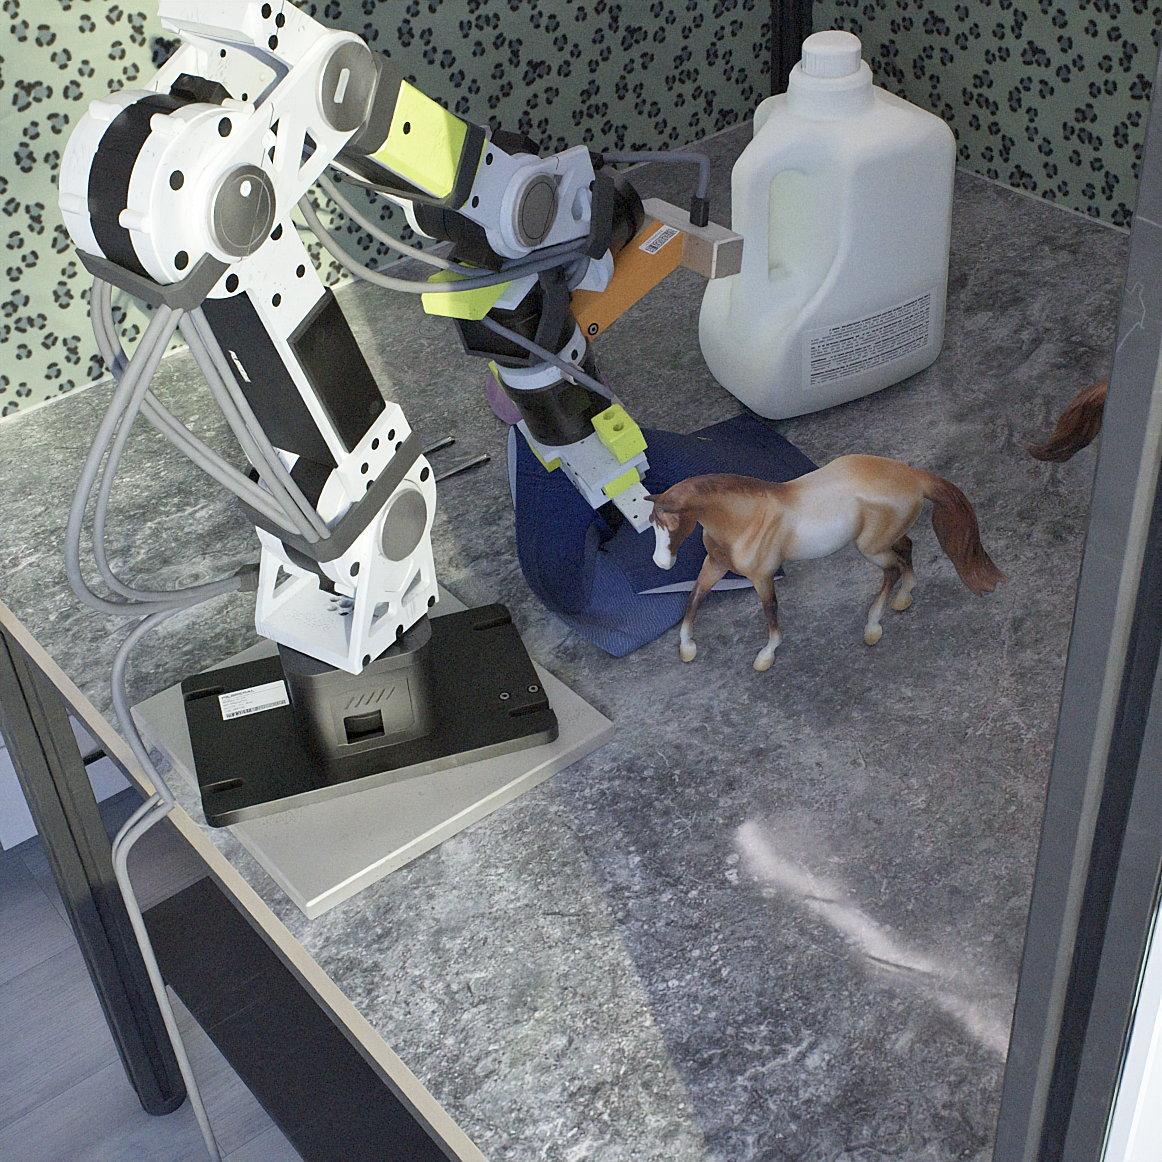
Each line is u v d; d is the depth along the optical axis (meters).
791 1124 0.793
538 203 0.939
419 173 0.850
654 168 1.651
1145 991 0.350
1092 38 1.420
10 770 1.896
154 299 0.744
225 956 1.624
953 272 1.443
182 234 0.731
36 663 1.209
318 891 0.911
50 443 1.320
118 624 1.131
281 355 0.817
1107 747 0.332
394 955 0.890
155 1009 1.682
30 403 1.358
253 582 0.951
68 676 1.091
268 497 0.883
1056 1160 0.416
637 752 1.000
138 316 1.384
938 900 0.895
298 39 0.755
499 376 1.060
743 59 1.678
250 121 0.741
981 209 1.533
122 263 0.752
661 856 0.933
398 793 0.966
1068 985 0.377
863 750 0.989
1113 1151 0.383
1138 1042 0.359
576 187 0.972
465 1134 0.803
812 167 1.178
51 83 1.250
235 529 1.210
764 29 1.677
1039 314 1.376
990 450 1.226
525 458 1.144
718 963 0.872
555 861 0.935
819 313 1.205
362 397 0.864
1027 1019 0.388
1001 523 1.155
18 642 1.230
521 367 1.028
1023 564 1.118
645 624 1.078
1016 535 1.143
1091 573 0.311
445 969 0.880
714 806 0.961
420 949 0.892
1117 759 0.337
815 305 1.202
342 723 0.965
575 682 1.054
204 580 1.164
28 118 1.251
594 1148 0.790
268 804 0.954
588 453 1.061
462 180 0.878
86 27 1.247
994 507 1.170
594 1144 0.792
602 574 1.103
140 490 1.259
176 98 0.748
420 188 0.869
